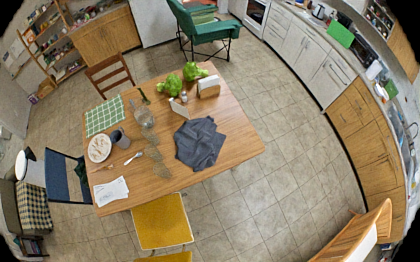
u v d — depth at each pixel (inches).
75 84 83.27
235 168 57.54
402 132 30.41
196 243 51.73
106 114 39.34
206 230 53.77
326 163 62.51
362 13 26.59
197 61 85.58
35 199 44.42
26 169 35.30
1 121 39.15
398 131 33.32
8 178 34.43
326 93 63.48
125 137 33.45
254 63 85.46
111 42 76.15
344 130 59.65
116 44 79.28
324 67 57.82
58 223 49.84
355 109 49.39
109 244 49.52
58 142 67.10
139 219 38.76
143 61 86.98
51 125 71.51
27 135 69.03
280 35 74.74
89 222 52.53
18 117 61.34
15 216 28.19
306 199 56.81
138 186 32.36
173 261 25.48
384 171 37.00
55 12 45.29
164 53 89.15
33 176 39.41
